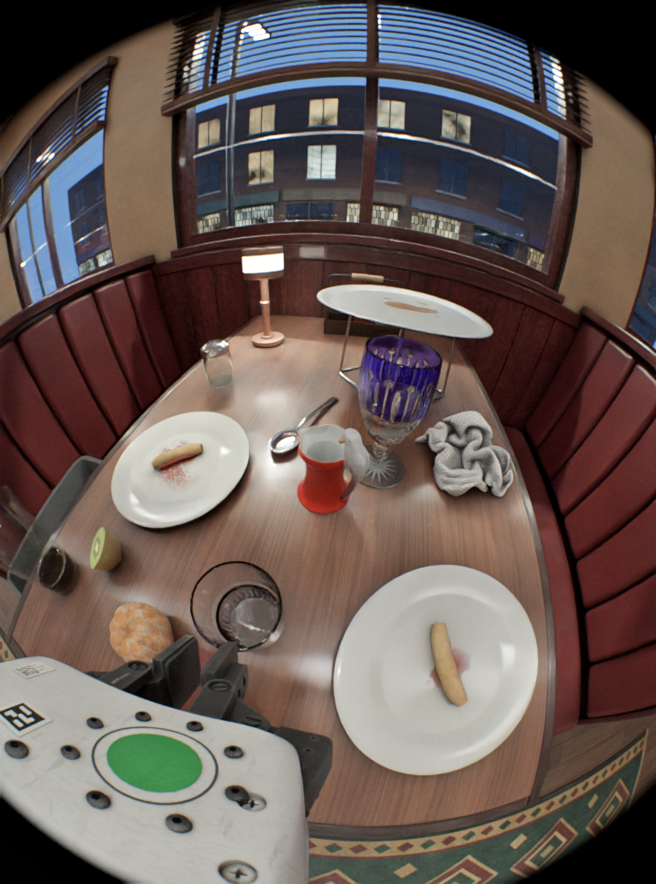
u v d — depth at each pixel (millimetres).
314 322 814
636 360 343
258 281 784
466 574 250
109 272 555
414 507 334
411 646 209
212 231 672
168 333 961
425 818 70
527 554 278
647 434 311
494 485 337
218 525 307
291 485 354
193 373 568
